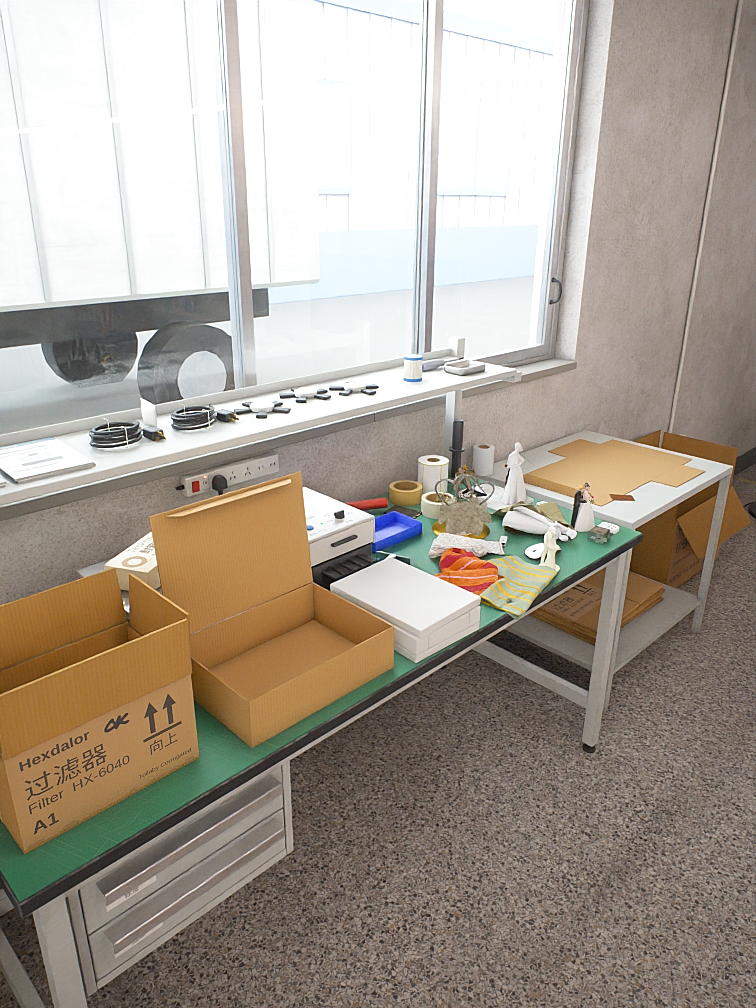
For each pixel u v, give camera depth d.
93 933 1.233
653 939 1.877
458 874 2.050
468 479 2.139
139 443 1.600
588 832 2.190
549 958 1.827
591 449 3.091
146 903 1.295
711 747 2.535
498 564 1.989
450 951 1.841
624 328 3.422
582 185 2.968
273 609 1.638
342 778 2.380
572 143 2.928
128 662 1.141
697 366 4.112
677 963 1.819
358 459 2.429
